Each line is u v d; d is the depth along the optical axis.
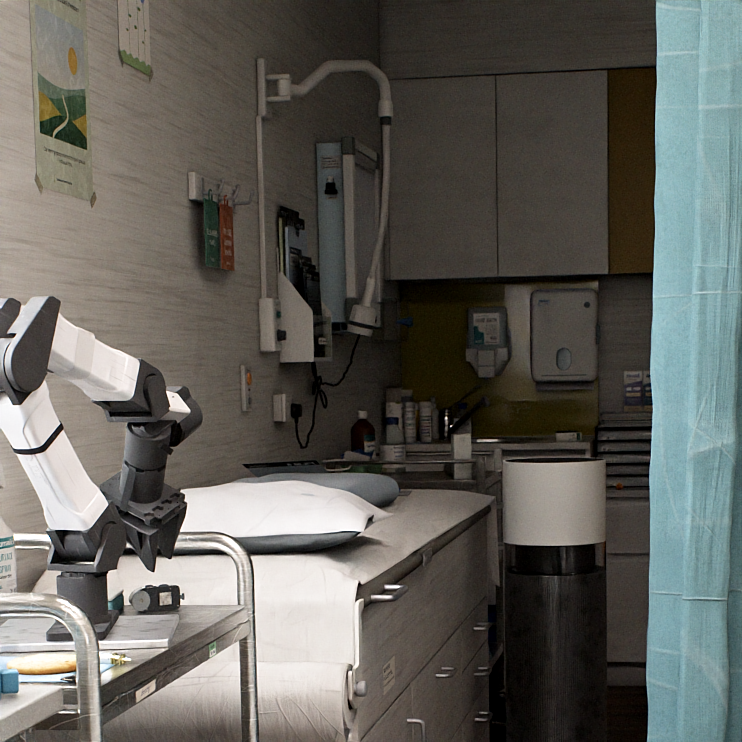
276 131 4.885
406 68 6.491
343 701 2.686
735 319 2.513
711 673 2.537
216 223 4.126
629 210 6.422
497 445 6.447
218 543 2.512
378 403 6.479
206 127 4.180
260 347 4.692
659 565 2.620
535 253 6.497
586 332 6.744
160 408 2.293
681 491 2.592
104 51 3.454
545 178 6.456
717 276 2.509
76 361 2.165
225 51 4.350
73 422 3.282
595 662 4.166
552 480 4.075
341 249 5.417
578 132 6.416
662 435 2.604
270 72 4.814
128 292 3.602
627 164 6.402
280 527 2.952
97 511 2.201
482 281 6.894
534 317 6.769
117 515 2.236
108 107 3.478
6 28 2.960
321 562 2.924
